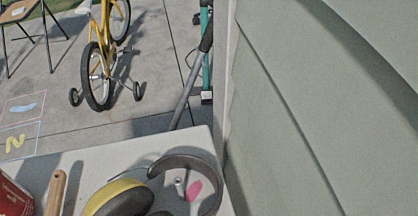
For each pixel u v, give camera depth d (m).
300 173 0.265
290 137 0.279
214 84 0.576
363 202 0.161
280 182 0.312
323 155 0.204
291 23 0.228
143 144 0.437
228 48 0.411
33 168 0.398
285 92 0.256
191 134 0.451
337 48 0.174
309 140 0.223
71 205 0.359
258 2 0.286
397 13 0.109
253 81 0.362
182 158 0.382
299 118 0.236
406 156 0.126
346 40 0.164
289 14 0.229
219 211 0.361
